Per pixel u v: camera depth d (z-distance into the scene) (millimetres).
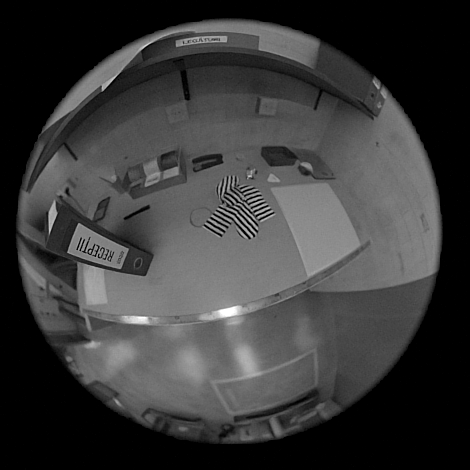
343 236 379
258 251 367
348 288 583
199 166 506
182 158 444
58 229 63
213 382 675
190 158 595
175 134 438
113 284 309
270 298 310
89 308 246
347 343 576
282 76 215
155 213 421
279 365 756
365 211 422
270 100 323
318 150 631
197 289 323
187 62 96
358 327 519
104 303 272
